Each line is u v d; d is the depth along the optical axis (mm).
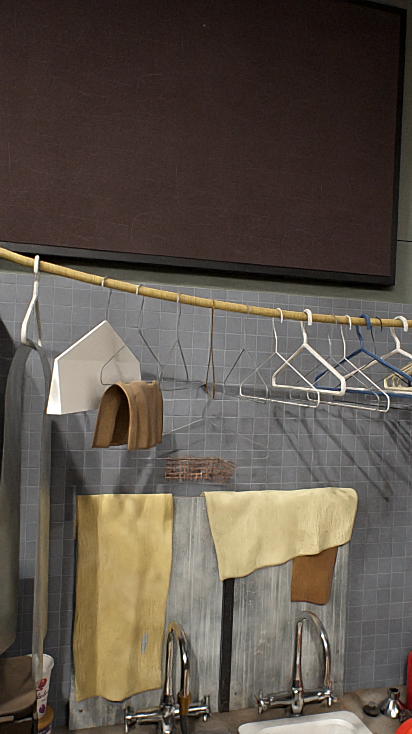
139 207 1961
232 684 1703
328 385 1797
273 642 1735
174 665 1656
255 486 1739
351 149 2165
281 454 1760
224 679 1690
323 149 2135
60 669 1598
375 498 1847
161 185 1979
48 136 1879
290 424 1766
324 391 1238
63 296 1583
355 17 2160
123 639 1585
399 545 1873
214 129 2025
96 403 1181
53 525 1587
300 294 2179
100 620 1590
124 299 1627
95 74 1915
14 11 1845
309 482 1786
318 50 2123
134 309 1635
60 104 1887
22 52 1854
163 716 1571
